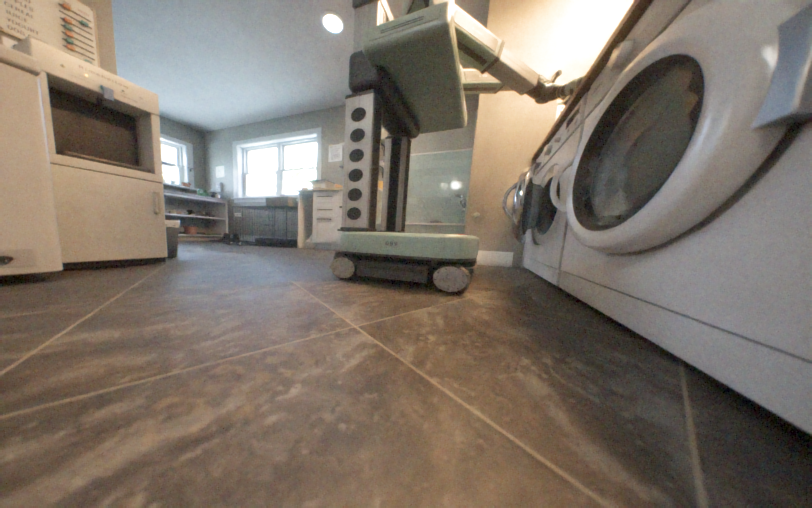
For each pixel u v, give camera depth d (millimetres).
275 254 1763
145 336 362
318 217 2439
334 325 436
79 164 823
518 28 1417
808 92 205
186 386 251
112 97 865
